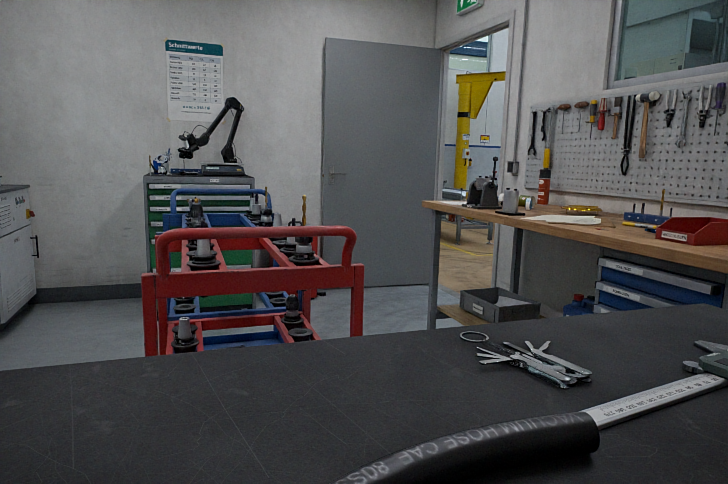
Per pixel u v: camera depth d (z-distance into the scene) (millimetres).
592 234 1861
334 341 407
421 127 4498
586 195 2894
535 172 3279
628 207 2623
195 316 1942
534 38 3279
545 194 3051
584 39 2875
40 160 3688
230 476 232
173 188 3365
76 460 241
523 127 3410
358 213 4451
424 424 283
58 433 264
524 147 3406
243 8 3980
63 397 302
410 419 288
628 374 359
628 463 251
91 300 3953
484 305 3008
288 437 266
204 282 1248
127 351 2962
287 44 4135
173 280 1223
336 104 4236
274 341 2696
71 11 3606
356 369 354
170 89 3898
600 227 2050
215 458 246
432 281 3206
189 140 3740
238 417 285
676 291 1626
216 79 3996
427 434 272
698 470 247
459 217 7047
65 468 235
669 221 1776
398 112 4411
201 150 4045
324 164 4289
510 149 3552
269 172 4253
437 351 392
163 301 1819
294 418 285
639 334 445
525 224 2225
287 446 257
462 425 283
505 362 374
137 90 3825
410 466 213
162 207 3362
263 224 2064
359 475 203
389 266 4624
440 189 4705
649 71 4267
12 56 3533
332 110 4234
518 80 3446
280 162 4270
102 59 3716
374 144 4393
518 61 3441
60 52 3623
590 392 329
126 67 3776
